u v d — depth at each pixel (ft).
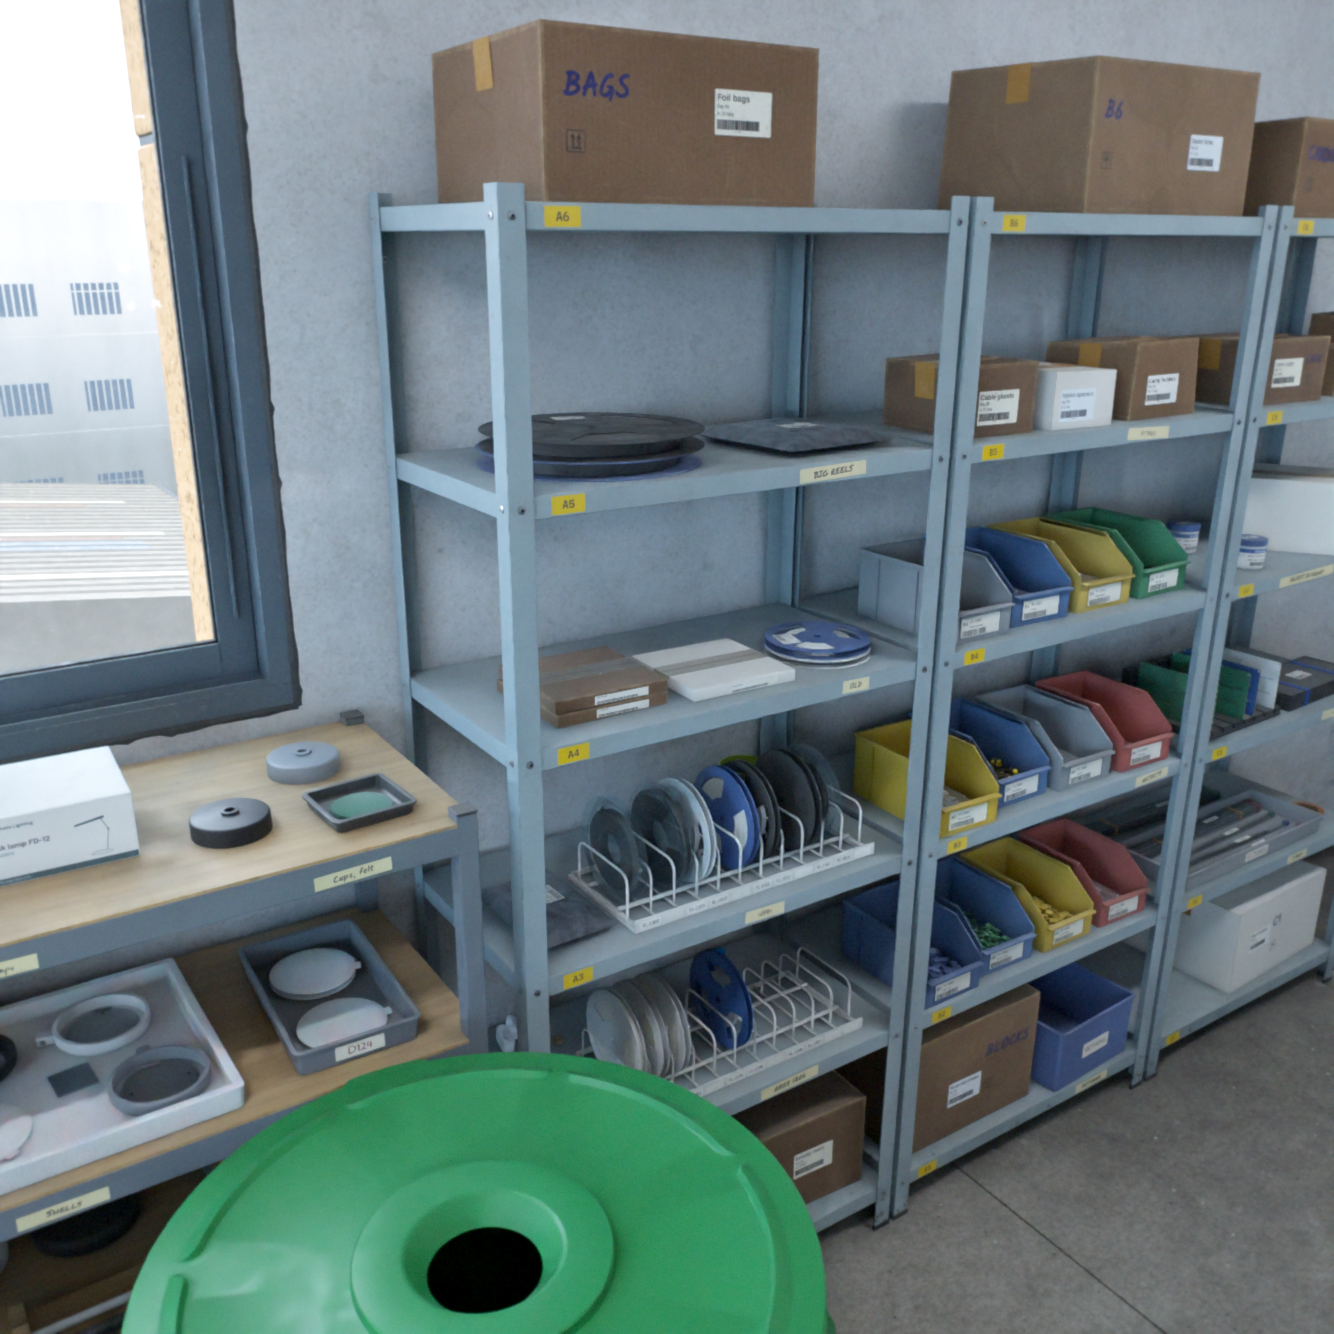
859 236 7.494
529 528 5.199
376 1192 4.441
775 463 5.952
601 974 6.123
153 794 5.569
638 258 6.715
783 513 7.661
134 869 4.906
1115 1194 8.324
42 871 4.831
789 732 8.103
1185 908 9.072
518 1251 5.384
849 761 8.436
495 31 5.955
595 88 4.908
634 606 7.338
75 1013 5.704
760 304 7.235
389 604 6.475
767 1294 4.018
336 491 6.152
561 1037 7.395
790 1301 3.989
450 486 5.598
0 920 4.536
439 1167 4.562
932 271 7.890
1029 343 8.554
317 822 5.307
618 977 8.087
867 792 7.832
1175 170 6.918
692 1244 4.217
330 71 5.599
